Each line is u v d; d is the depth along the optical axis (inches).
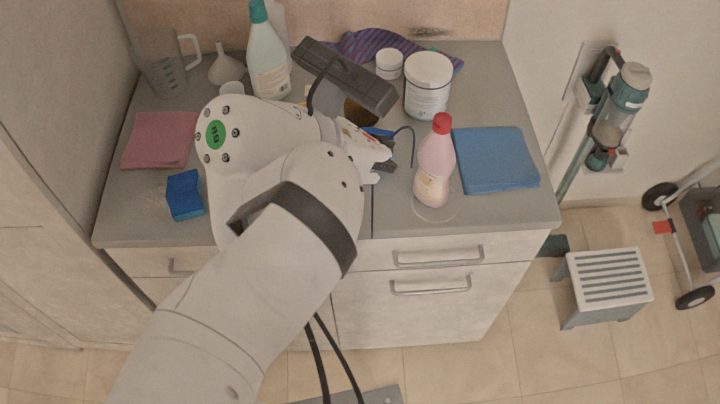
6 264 40.25
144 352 10.14
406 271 43.41
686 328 65.44
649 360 63.16
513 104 43.22
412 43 47.70
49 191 31.60
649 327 66.13
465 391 62.57
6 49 25.15
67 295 46.42
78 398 60.77
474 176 38.21
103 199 37.97
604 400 60.46
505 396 61.91
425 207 37.19
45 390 60.92
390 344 61.85
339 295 47.24
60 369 63.09
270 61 39.53
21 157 27.90
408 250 40.06
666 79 53.50
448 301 50.19
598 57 50.36
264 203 12.84
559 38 48.82
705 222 65.83
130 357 10.33
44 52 30.04
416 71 38.78
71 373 62.89
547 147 64.62
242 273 11.68
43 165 30.71
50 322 53.96
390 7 44.83
